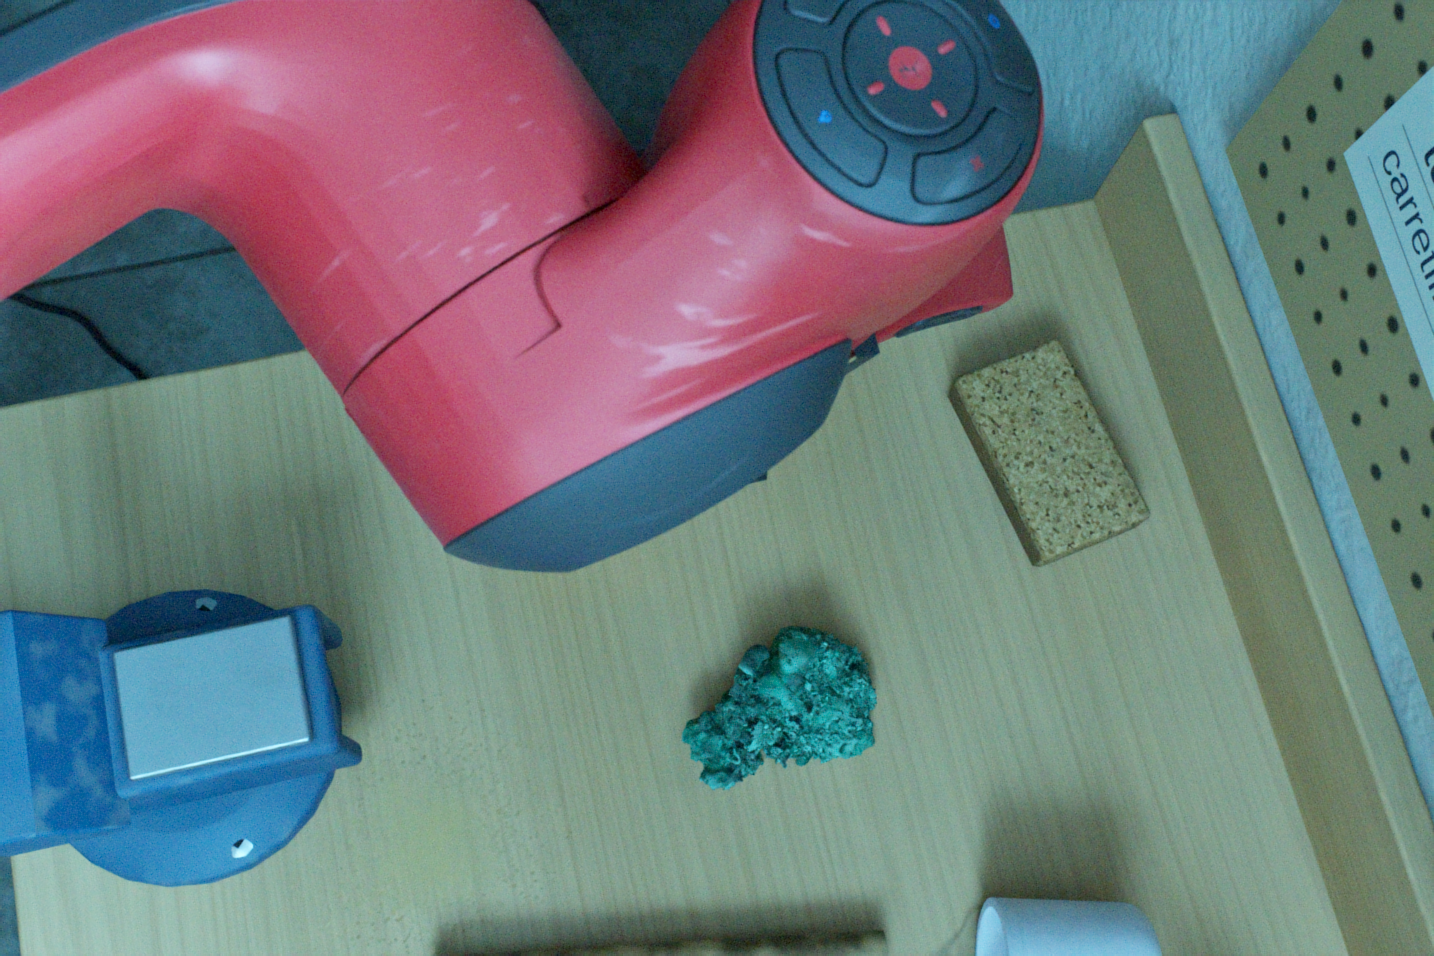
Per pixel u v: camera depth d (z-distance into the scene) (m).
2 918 1.559
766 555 0.781
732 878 0.734
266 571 0.766
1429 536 0.604
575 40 1.885
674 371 0.324
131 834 0.707
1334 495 0.701
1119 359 0.821
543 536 0.337
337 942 0.717
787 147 0.303
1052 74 0.928
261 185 0.330
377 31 0.321
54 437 0.781
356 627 0.760
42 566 0.761
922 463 0.799
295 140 0.323
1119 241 0.824
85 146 0.295
